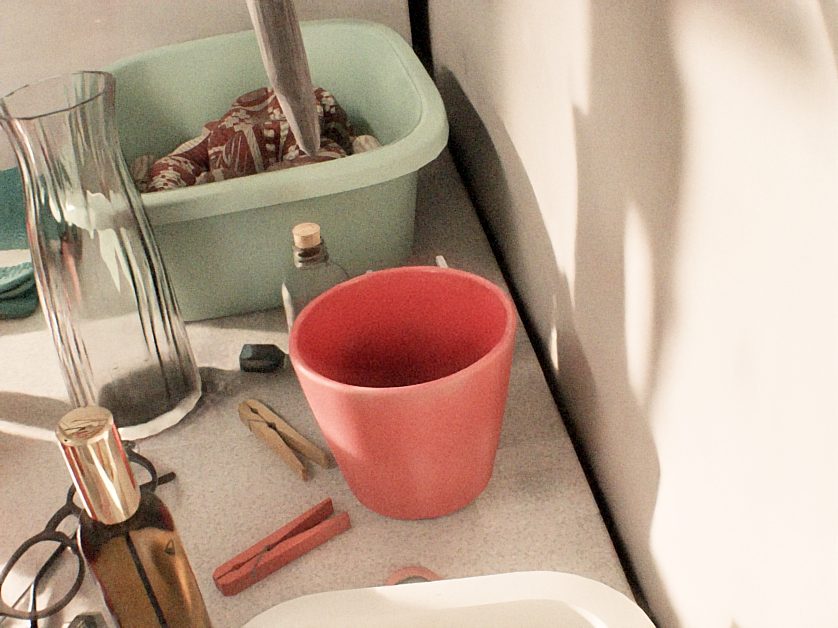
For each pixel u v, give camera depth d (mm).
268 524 499
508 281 720
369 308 517
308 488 520
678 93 313
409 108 712
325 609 343
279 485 524
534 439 539
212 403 588
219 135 777
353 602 345
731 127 275
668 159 334
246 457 545
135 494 346
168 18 876
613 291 436
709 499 345
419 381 541
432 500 481
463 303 510
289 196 584
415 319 524
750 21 248
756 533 302
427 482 470
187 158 797
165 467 542
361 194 624
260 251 632
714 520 342
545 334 611
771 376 275
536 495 502
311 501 512
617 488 483
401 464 460
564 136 479
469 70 740
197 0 872
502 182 678
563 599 338
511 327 460
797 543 270
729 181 284
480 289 498
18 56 868
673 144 327
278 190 581
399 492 475
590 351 498
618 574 452
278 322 657
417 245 727
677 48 306
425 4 944
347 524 491
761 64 247
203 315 659
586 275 481
